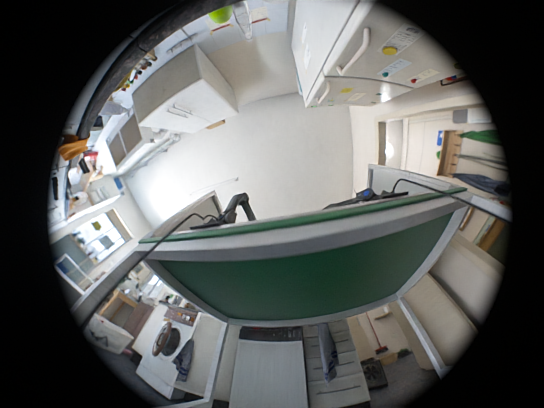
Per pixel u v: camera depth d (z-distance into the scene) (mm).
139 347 464
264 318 662
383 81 334
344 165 1992
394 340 1122
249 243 238
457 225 230
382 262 355
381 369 485
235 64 642
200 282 419
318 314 631
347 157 1915
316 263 331
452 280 415
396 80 290
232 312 621
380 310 1753
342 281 399
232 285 408
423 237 303
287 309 545
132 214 2157
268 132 1747
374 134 1202
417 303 641
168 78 407
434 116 812
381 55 174
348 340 590
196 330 690
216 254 248
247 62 654
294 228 257
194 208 699
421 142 1231
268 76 933
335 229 225
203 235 282
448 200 189
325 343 586
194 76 441
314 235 223
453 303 313
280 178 2142
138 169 1721
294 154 1930
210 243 259
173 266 375
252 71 797
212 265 345
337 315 629
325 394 300
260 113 1587
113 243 1957
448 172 893
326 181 2157
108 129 488
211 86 574
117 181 1530
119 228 2388
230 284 404
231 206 552
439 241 320
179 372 336
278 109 1558
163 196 2264
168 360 427
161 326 699
